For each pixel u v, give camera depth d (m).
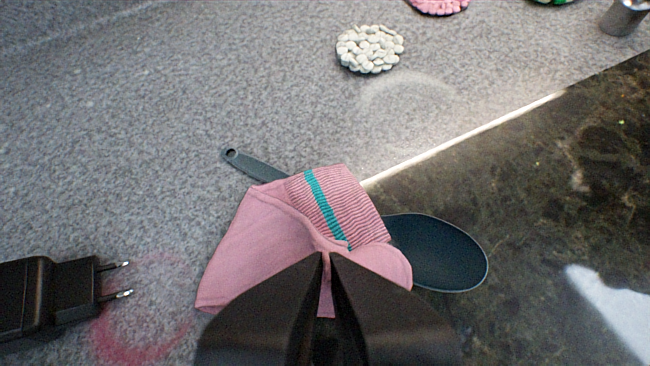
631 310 0.164
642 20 0.259
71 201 0.226
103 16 0.318
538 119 0.222
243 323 0.070
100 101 0.270
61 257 0.207
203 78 0.272
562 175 0.201
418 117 0.233
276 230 0.169
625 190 0.193
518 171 0.205
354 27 0.269
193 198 0.218
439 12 0.276
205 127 0.247
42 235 0.215
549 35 0.260
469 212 0.196
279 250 0.164
